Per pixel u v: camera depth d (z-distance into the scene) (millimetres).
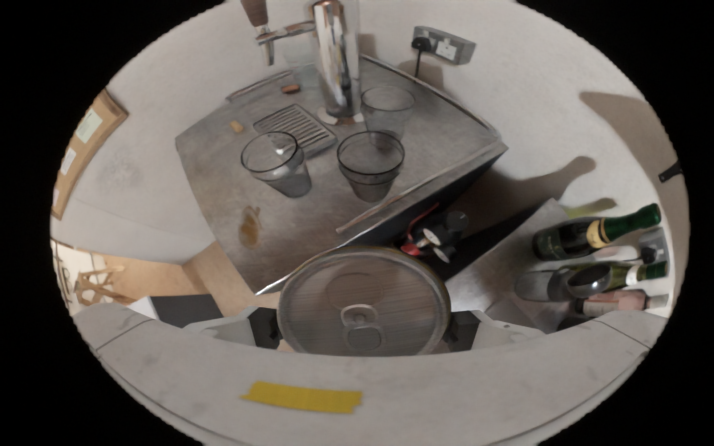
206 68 370
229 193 448
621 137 218
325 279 82
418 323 76
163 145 527
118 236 649
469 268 427
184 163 474
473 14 208
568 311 394
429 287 79
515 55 270
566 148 381
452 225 529
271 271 408
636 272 193
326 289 80
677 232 140
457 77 465
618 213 339
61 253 522
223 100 540
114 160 391
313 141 453
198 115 529
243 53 394
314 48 263
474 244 658
